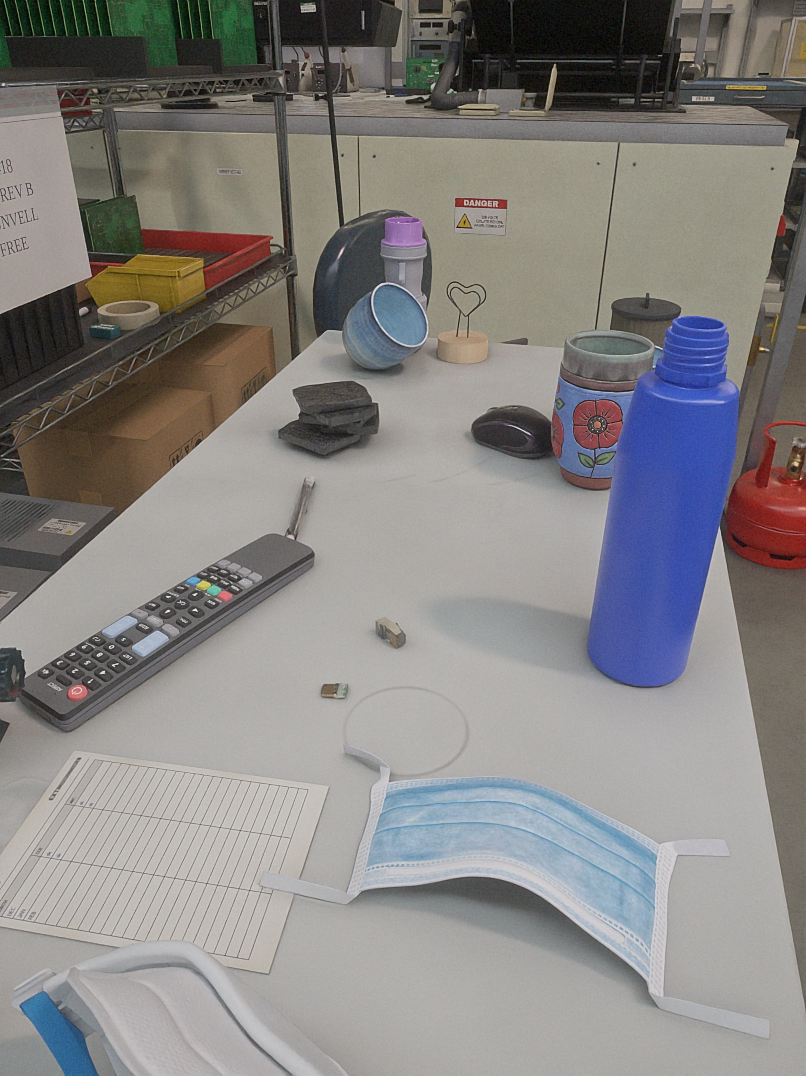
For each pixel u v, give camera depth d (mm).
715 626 560
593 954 356
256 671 518
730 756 456
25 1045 322
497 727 476
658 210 1864
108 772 444
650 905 366
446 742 465
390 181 1974
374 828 404
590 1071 315
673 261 1910
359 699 496
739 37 6207
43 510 1554
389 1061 318
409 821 397
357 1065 317
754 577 1948
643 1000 339
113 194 2162
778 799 1367
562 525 679
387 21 1993
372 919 370
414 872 367
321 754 457
